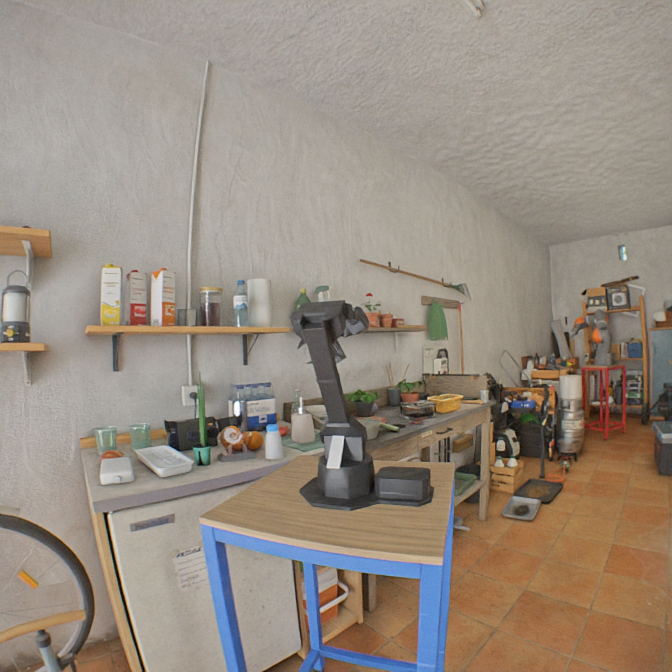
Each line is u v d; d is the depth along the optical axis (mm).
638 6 1054
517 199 3581
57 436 1084
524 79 1713
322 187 2080
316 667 1000
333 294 2087
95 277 1226
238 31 1377
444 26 1379
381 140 2502
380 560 510
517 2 1181
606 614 1075
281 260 1852
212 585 620
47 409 1069
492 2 1202
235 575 933
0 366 965
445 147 2588
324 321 621
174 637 772
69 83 1108
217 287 1459
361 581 1298
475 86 1828
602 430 3486
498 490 2593
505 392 3122
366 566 517
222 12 1248
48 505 1022
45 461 1040
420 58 1619
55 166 1101
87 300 1203
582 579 1342
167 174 1435
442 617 872
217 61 1565
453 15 1304
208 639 838
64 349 1132
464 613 1278
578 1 1110
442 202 3020
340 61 1652
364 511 664
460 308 2975
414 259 2673
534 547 1716
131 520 759
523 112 2041
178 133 1466
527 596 1315
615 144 2269
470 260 3329
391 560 503
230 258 1649
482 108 2045
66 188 1137
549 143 2382
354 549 523
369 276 2311
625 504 1968
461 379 2368
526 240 4571
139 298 1252
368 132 2390
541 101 1895
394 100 2011
